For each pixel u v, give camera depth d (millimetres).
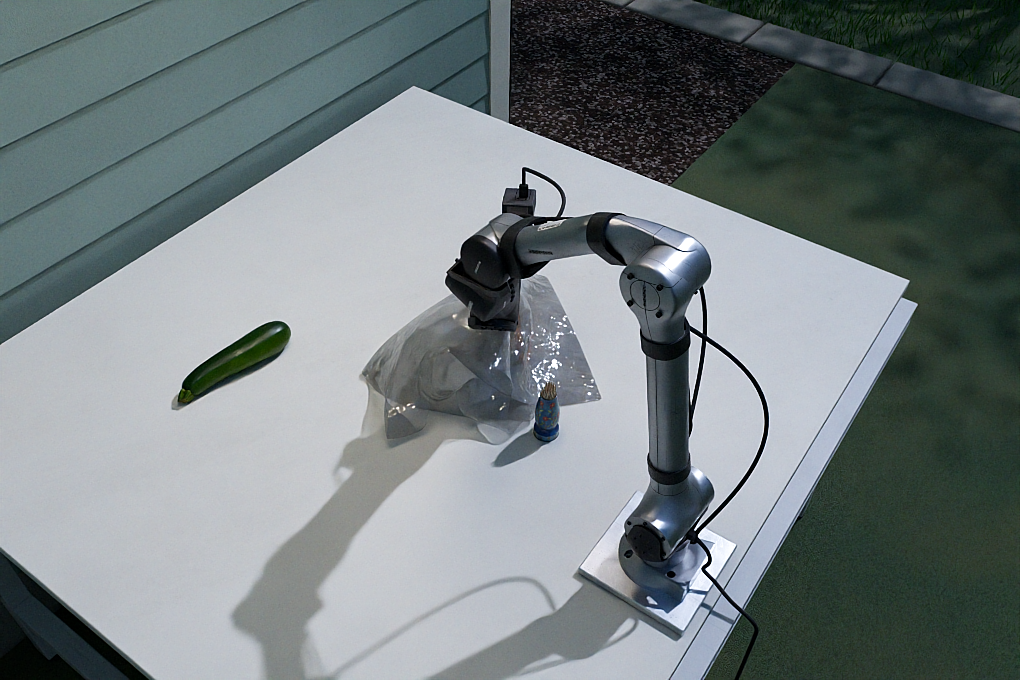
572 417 1371
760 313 1543
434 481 1282
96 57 1439
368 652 1099
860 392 1422
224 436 1332
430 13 2079
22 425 1340
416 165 1839
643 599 1143
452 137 1915
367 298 1552
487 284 1033
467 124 1953
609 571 1170
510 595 1157
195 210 1745
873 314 1547
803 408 1392
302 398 1388
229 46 1647
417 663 1091
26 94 1369
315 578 1169
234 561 1185
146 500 1250
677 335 915
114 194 1576
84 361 1434
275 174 1807
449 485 1277
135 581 1161
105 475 1279
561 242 940
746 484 1288
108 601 1141
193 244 1646
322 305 1537
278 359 1445
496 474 1293
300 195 1759
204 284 1570
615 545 1198
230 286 1567
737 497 1272
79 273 1586
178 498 1253
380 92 2051
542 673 1085
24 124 1385
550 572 1182
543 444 1333
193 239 1657
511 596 1156
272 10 1691
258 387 1402
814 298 1573
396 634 1117
